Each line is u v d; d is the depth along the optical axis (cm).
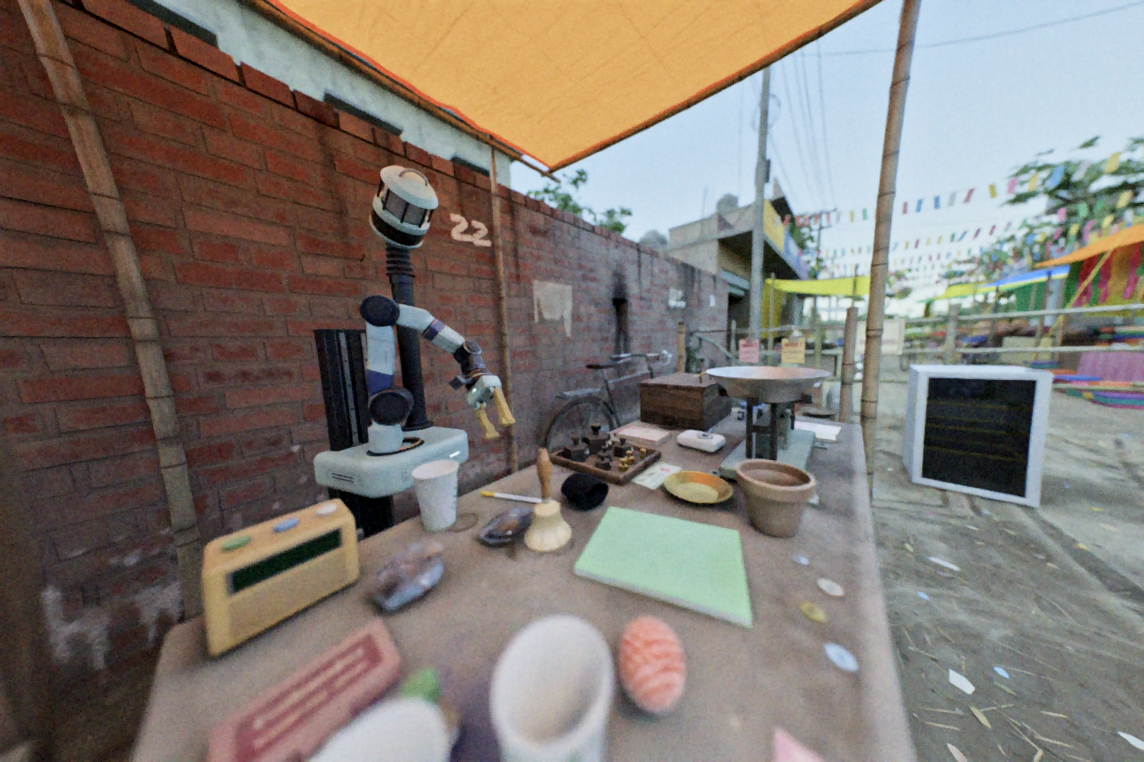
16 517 29.7
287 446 125.0
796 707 29.0
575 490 60.7
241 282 114.8
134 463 101.7
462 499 67.2
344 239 135.9
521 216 206.1
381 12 114.9
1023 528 186.7
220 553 38.0
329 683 31.0
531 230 212.8
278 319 121.5
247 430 117.0
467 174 176.6
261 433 119.8
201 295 108.9
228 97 113.3
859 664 32.5
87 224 95.8
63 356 93.9
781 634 35.3
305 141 126.7
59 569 95.9
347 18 118.5
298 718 28.7
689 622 36.7
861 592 40.7
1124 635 129.3
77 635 98.8
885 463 270.8
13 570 29.1
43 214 92.2
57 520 95.0
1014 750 94.9
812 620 36.9
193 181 107.8
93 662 101.0
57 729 99.0
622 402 309.9
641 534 51.1
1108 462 272.8
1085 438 325.6
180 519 103.3
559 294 235.3
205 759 28.7
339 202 134.2
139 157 101.4
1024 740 97.1
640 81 139.7
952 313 394.8
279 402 122.6
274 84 121.0
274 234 120.5
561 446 243.8
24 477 91.9
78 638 99.0
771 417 66.9
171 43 106.9
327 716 28.6
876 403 114.3
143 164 101.9
